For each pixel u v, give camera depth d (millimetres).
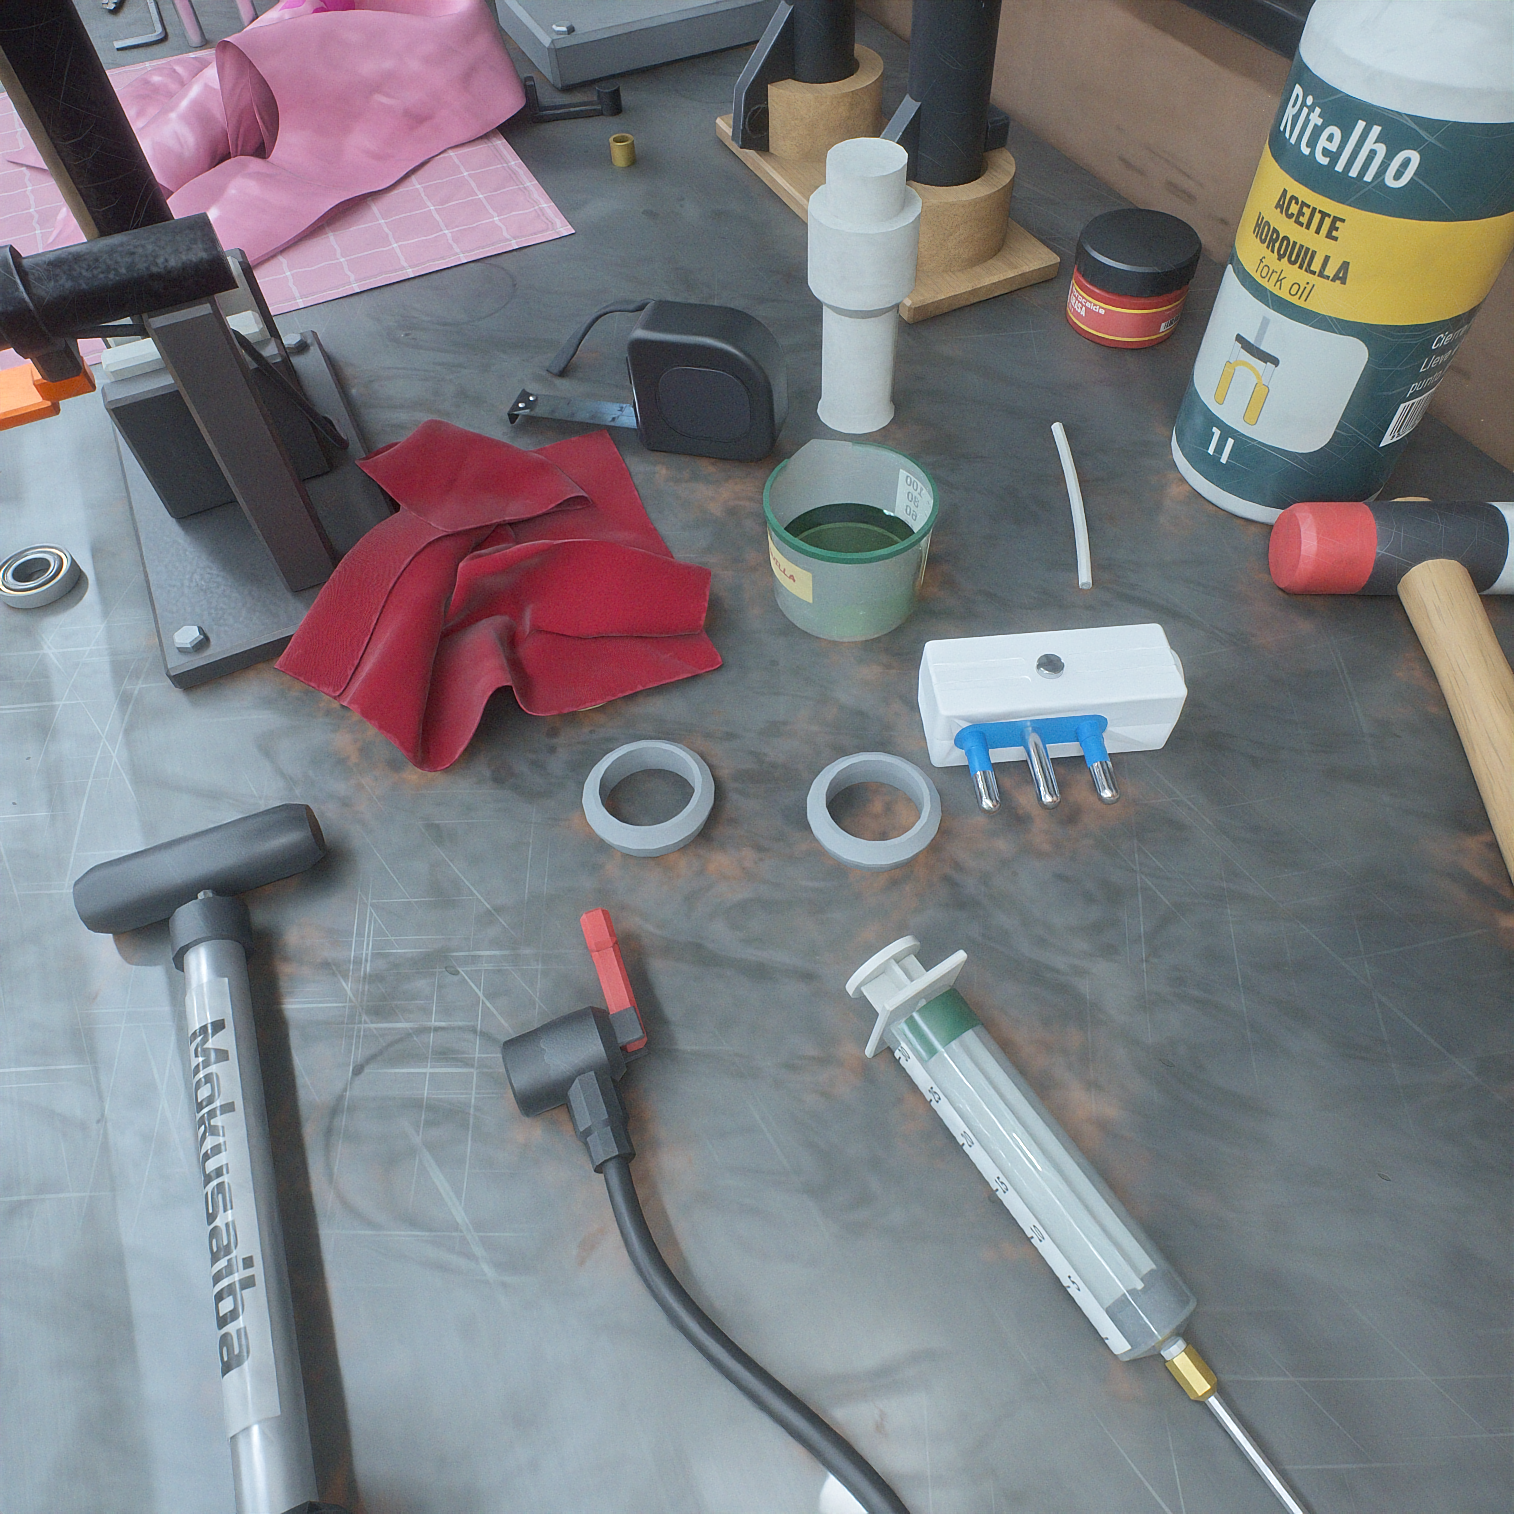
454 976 344
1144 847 365
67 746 403
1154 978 337
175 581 436
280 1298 276
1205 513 461
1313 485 432
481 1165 310
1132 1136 309
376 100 635
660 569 416
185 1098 323
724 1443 268
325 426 436
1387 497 464
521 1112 306
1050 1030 329
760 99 610
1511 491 464
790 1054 326
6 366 546
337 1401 276
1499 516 406
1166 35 567
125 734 406
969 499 470
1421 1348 276
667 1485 264
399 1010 338
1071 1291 273
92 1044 334
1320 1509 257
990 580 441
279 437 385
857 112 610
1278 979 336
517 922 355
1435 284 364
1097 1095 317
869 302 442
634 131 680
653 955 347
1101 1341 279
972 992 336
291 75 610
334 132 641
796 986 339
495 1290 290
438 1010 338
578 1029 309
